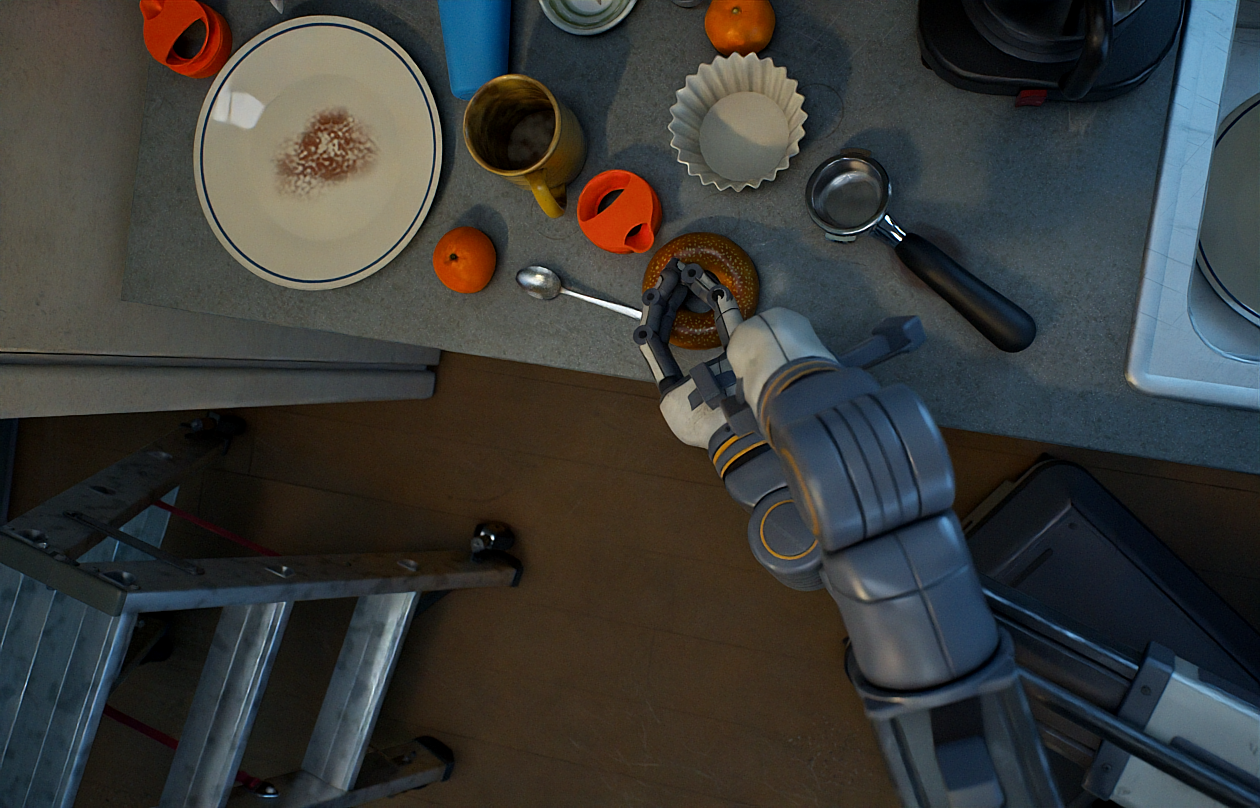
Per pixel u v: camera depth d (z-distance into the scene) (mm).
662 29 910
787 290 890
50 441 2126
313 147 978
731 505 1823
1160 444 828
